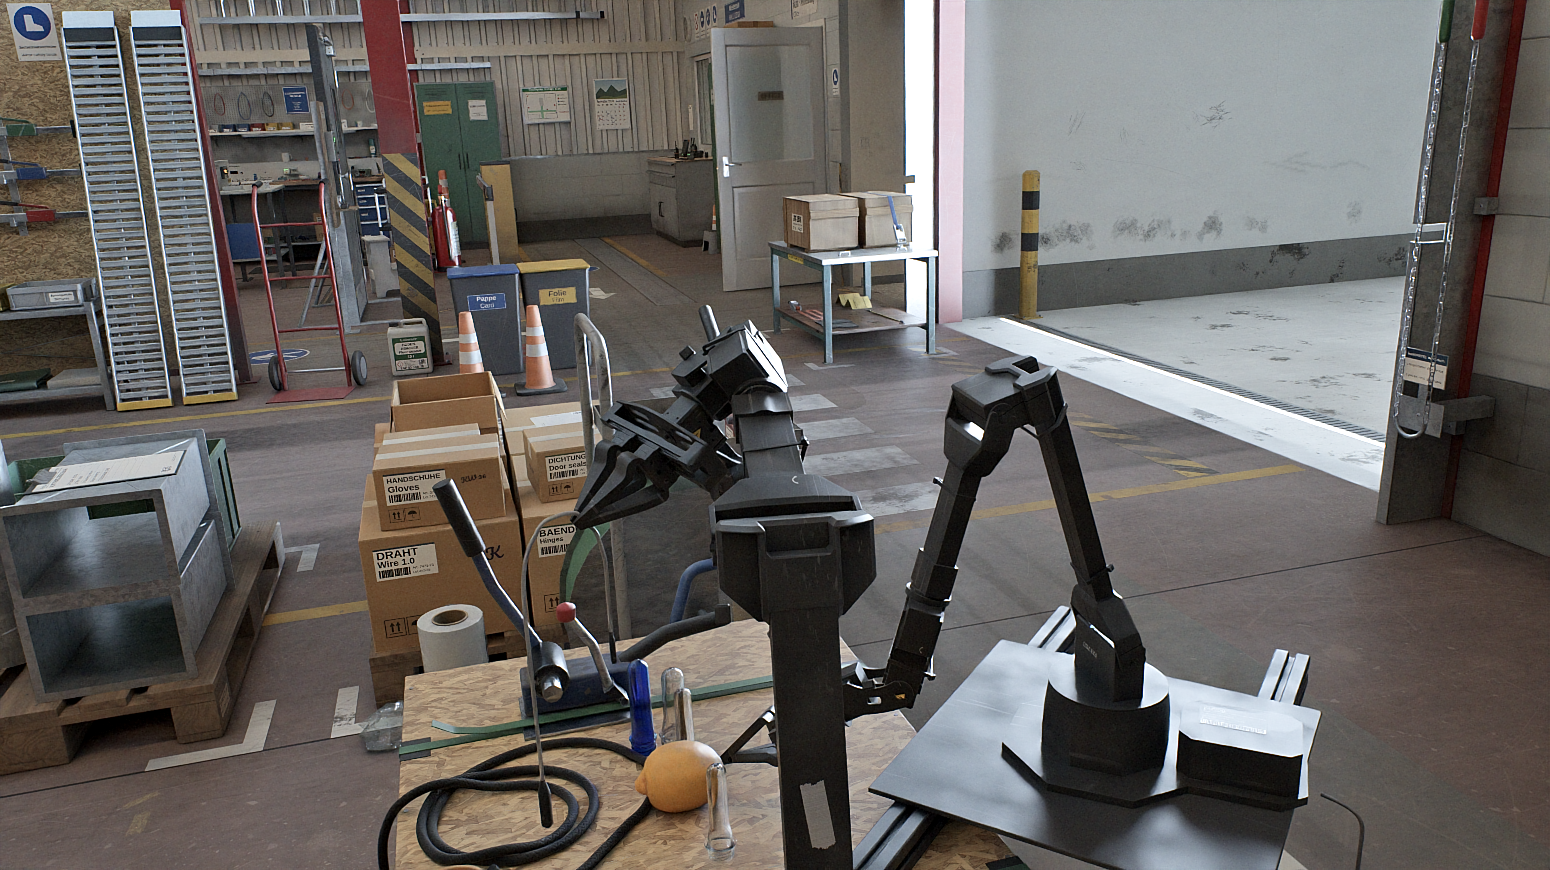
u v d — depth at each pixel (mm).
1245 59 7602
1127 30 7301
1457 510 3637
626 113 13625
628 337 7358
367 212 12427
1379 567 3323
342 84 12631
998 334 6942
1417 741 2433
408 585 2711
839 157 8818
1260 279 8097
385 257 9540
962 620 3093
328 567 3669
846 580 673
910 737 1315
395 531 2700
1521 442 3388
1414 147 8187
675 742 1199
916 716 2614
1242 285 8067
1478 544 3460
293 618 3291
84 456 2870
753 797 1212
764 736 1330
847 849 661
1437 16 7945
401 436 3083
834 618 654
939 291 7302
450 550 2720
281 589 3507
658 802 1165
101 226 5836
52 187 5953
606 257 11768
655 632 1433
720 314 8071
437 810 1198
